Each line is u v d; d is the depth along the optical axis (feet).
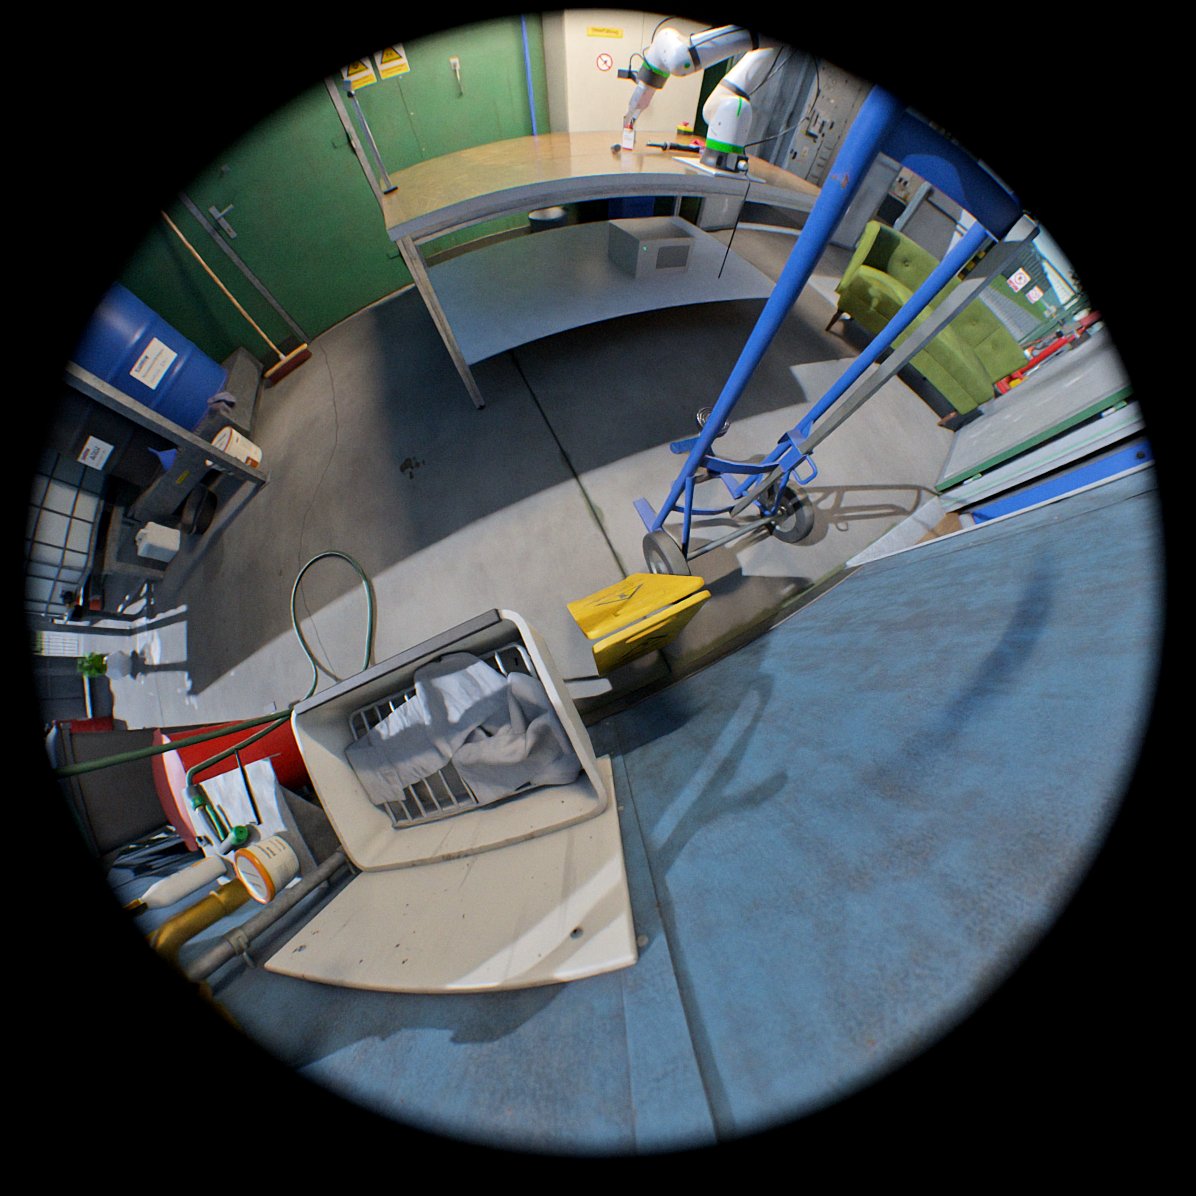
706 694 2.125
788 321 4.398
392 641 3.294
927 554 1.916
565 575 3.444
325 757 1.244
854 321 4.600
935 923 0.178
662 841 0.856
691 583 1.468
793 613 2.886
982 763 0.368
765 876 0.528
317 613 3.339
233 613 3.310
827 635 1.866
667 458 3.714
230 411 3.086
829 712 1.065
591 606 2.318
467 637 1.280
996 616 0.717
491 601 3.389
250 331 3.191
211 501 3.507
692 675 2.784
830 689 1.226
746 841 0.682
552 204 1.600
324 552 3.427
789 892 0.446
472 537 3.520
